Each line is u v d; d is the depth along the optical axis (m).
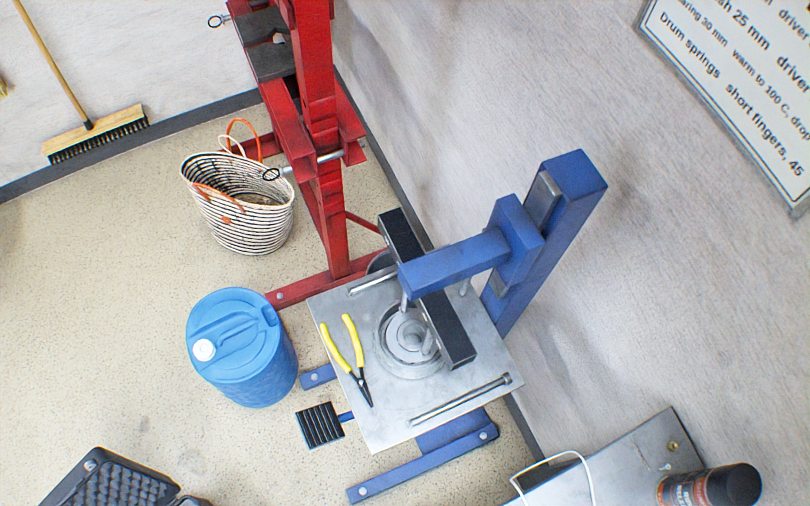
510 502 0.753
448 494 1.571
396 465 1.605
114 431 1.583
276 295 1.838
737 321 0.639
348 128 1.173
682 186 0.661
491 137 1.144
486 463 1.621
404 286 0.738
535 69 0.885
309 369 1.732
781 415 0.599
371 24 1.594
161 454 1.565
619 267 0.869
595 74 0.743
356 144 1.269
